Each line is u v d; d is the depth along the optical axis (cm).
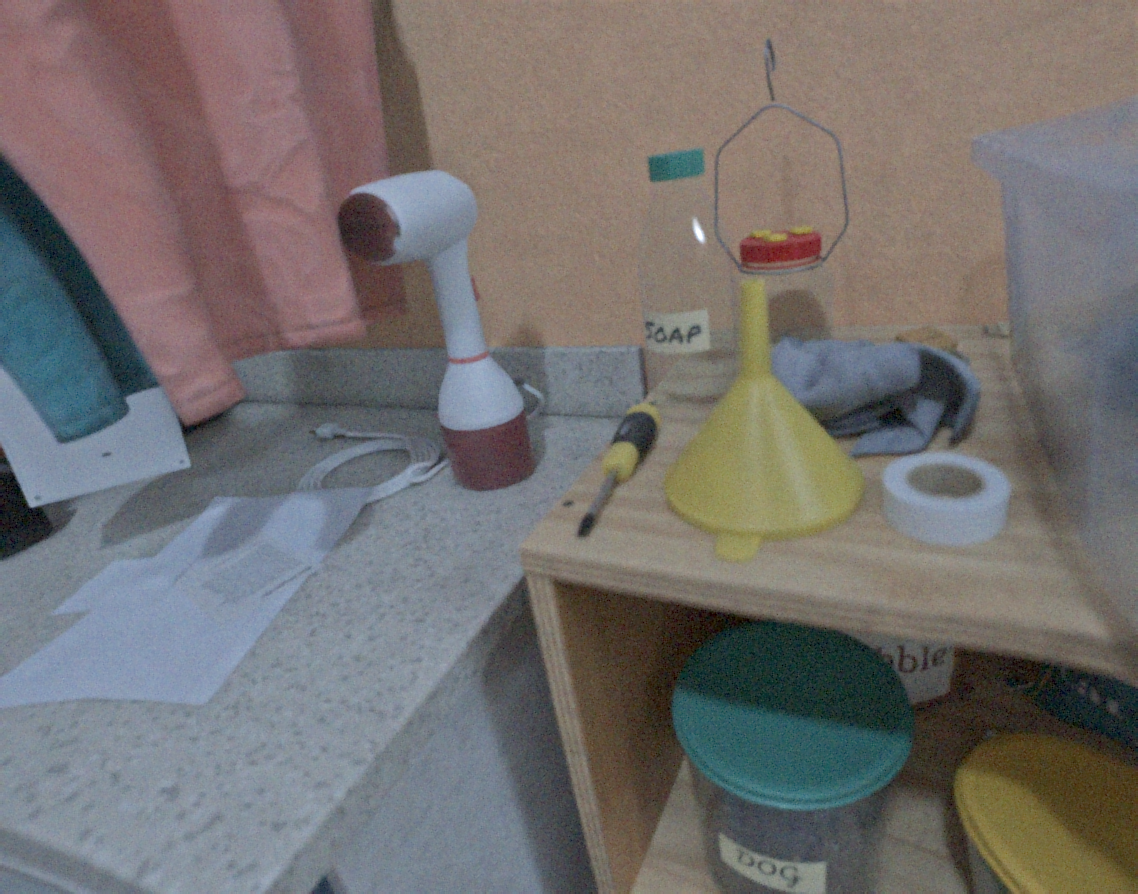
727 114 60.4
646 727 52.6
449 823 45.1
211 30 45.0
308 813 34.0
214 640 49.7
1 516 68.0
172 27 44.6
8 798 39.4
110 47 42.4
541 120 68.7
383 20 71.6
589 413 79.7
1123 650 23.9
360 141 61.5
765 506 33.4
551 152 69.8
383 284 65.7
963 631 26.4
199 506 73.9
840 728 42.5
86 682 47.0
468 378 62.9
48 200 36.6
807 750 41.4
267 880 30.8
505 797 52.0
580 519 38.1
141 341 40.8
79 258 47.0
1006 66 49.5
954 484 33.7
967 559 29.2
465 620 47.7
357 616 50.2
